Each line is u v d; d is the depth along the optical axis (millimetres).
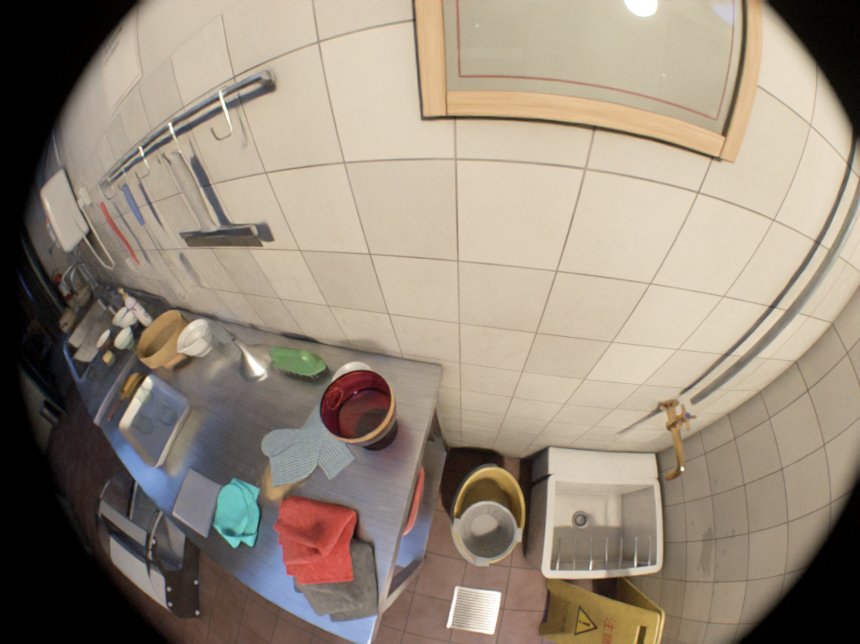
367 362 638
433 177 299
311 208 364
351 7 165
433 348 583
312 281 495
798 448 274
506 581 823
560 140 239
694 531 523
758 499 340
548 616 659
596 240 313
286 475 439
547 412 728
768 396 426
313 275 480
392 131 265
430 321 511
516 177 279
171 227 457
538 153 254
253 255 472
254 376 596
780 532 209
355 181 320
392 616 716
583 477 866
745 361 344
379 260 418
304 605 271
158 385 563
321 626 246
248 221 405
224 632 449
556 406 687
